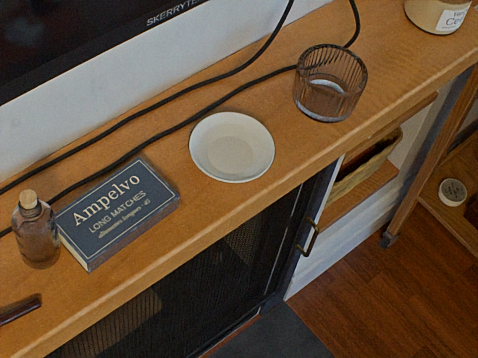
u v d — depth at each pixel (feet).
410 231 6.812
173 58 2.581
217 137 2.563
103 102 2.477
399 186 6.320
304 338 6.064
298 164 2.564
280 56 2.846
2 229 2.277
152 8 1.708
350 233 6.125
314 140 2.632
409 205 5.993
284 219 4.342
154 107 2.610
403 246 6.710
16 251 2.241
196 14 2.483
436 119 5.667
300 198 4.271
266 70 2.795
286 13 2.469
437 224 6.893
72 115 2.406
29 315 2.128
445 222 5.729
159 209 2.313
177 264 2.399
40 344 2.100
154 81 2.603
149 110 2.602
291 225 4.521
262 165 2.493
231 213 2.423
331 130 2.668
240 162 2.518
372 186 5.834
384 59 2.911
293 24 2.958
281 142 2.609
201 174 2.491
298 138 2.628
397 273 6.541
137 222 2.277
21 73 1.551
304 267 5.876
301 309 6.231
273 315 6.151
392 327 6.231
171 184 2.453
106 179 2.351
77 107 2.394
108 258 2.262
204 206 2.421
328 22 2.991
